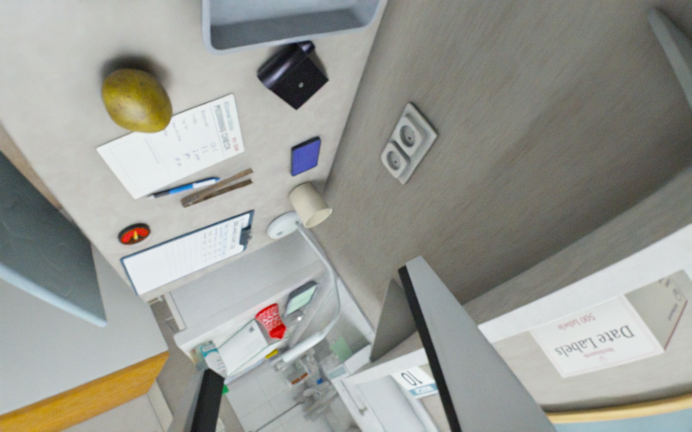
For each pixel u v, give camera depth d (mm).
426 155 646
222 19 423
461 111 544
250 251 1103
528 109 452
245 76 526
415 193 715
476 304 566
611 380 491
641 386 449
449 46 513
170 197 660
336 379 1306
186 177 639
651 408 428
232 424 2389
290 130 703
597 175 410
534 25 400
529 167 485
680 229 184
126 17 355
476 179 573
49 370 1103
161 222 708
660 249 197
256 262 1182
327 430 2500
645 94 332
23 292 1194
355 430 1848
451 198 637
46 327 1176
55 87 367
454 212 644
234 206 822
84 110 413
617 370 477
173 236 777
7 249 445
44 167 440
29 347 1105
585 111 393
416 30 550
